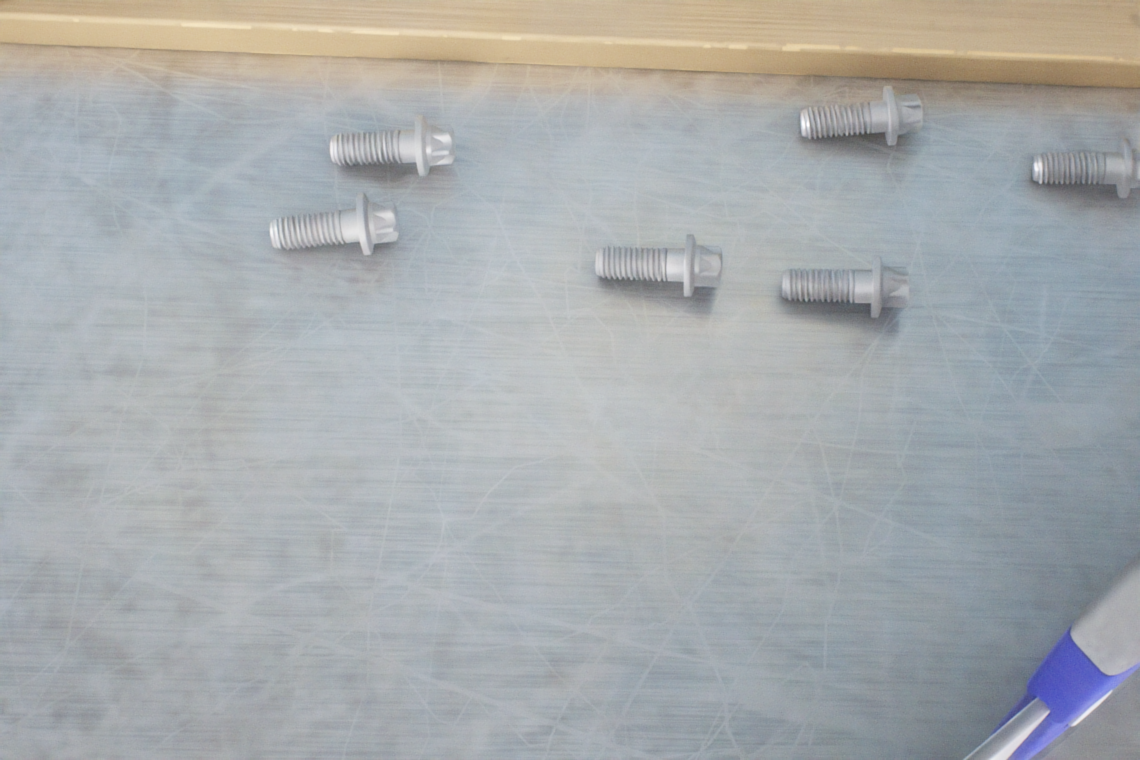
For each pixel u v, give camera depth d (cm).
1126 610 22.6
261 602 34.6
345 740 33.7
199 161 38.5
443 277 37.8
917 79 40.7
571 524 35.7
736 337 37.7
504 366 37.0
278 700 33.9
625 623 35.0
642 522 35.9
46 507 35.1
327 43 39.4
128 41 39.3
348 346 37.0
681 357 37.4
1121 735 34.8
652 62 40.0
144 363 36.5
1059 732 25.6
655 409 36.9
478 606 34.9
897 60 40.1
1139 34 40.5
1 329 36.6
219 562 34.9
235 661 34.1
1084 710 24.1
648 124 39.7
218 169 38.4
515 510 35.8
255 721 33.7
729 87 40.2
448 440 36.3
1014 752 25.4
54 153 38.3
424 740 33.8
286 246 37.4
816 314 38.1
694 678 34.6
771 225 38.9
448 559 35.3
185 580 34.7
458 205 38.5
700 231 38.7
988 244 39.1
